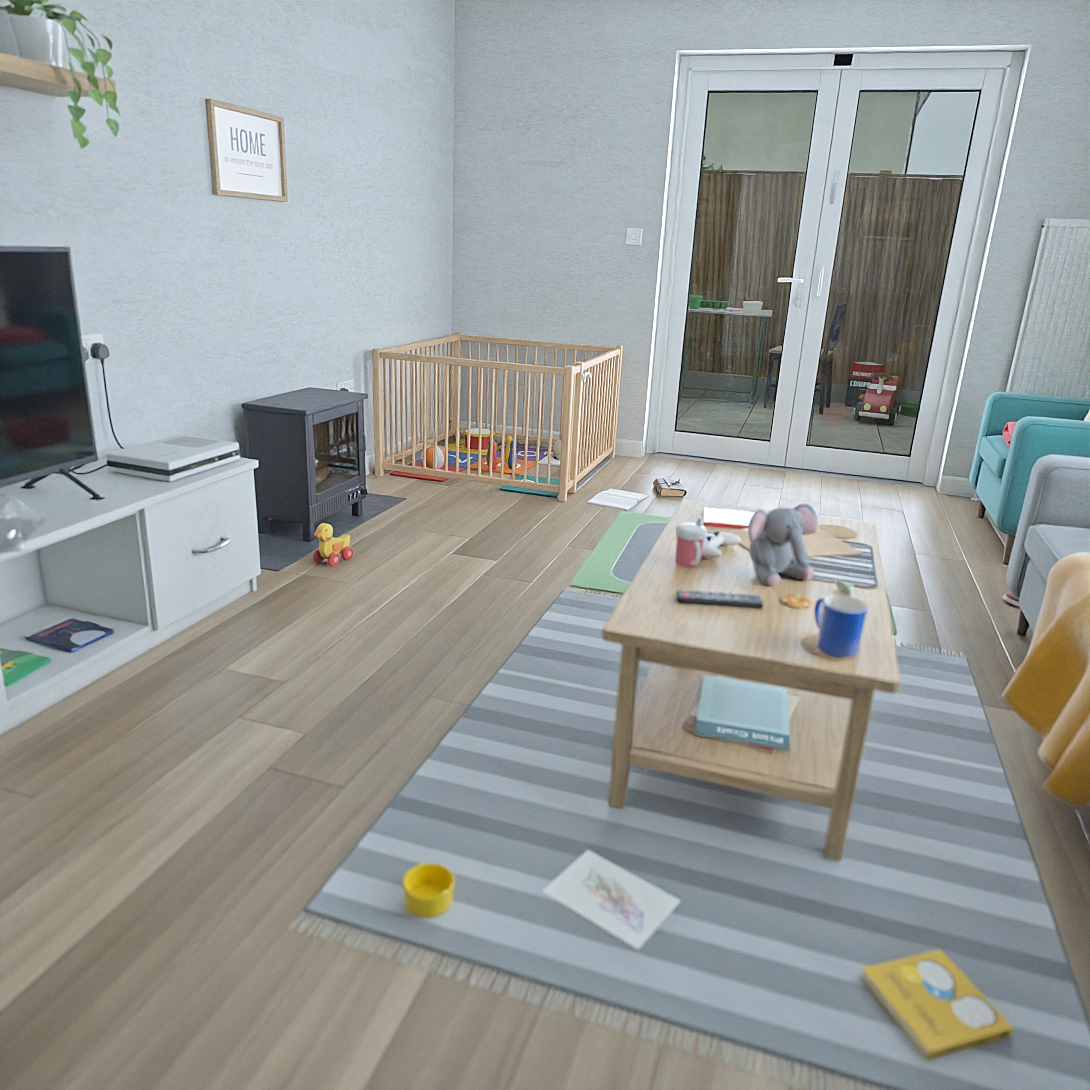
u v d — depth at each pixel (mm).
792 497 4225
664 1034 1298
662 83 4262
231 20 2910
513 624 2669
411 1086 1202
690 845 1709
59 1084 1180
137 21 2536
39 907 1482
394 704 2180
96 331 2557
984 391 4233
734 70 4254
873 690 1555
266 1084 1194
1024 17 3737
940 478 4438
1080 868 1706
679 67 4318
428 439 4744
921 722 2208
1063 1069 1270
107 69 2168
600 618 2732
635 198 4467
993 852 1732
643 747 1787
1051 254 3903
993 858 1715
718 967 1421
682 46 4184
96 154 2466
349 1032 1278
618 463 4722
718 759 1757
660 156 4367
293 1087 1192
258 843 1662
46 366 2147
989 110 3993
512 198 4665
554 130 4489
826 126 4219
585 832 1732
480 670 2374
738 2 4054
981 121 4016
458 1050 1258
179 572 2427
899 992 1368
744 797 1868
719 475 4574
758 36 4071
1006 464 3330
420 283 4538
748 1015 1334
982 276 4102
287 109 3266
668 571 1965
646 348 4686
